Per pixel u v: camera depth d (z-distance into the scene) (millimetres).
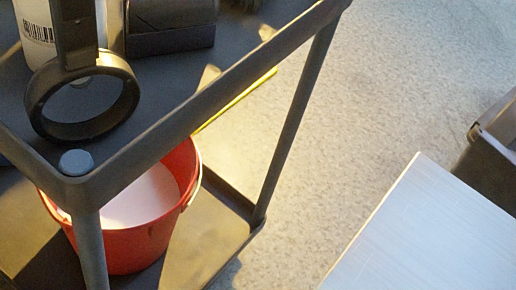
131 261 981
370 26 1918
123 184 452
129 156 430
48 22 452
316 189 1433
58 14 359
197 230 1137
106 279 582
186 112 470
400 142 1597
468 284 485
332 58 1770
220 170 1410
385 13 1987
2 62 520
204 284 1030
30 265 1019
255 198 1378
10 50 531
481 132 1057
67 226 809
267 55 549
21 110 489
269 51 546
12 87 503
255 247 1293
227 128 1501
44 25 455
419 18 2012
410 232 508
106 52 434
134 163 445
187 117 478
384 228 505
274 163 974
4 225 1057
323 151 1518
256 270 1256
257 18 635
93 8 371
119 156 417
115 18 589
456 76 1843
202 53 581
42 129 436
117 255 935
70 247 1058
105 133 483
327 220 1379
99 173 405
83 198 414
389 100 1700
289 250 1305
